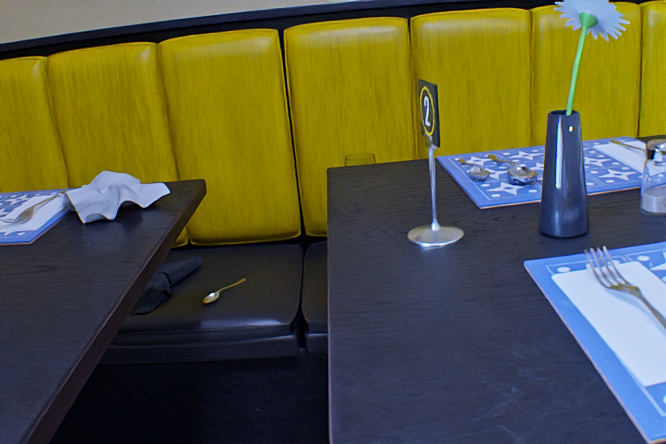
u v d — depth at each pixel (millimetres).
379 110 1330
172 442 1151
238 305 1117
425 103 590
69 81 1288
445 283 504
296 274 1280
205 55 1287
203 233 1404
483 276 509
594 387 333
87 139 1328
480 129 1352
